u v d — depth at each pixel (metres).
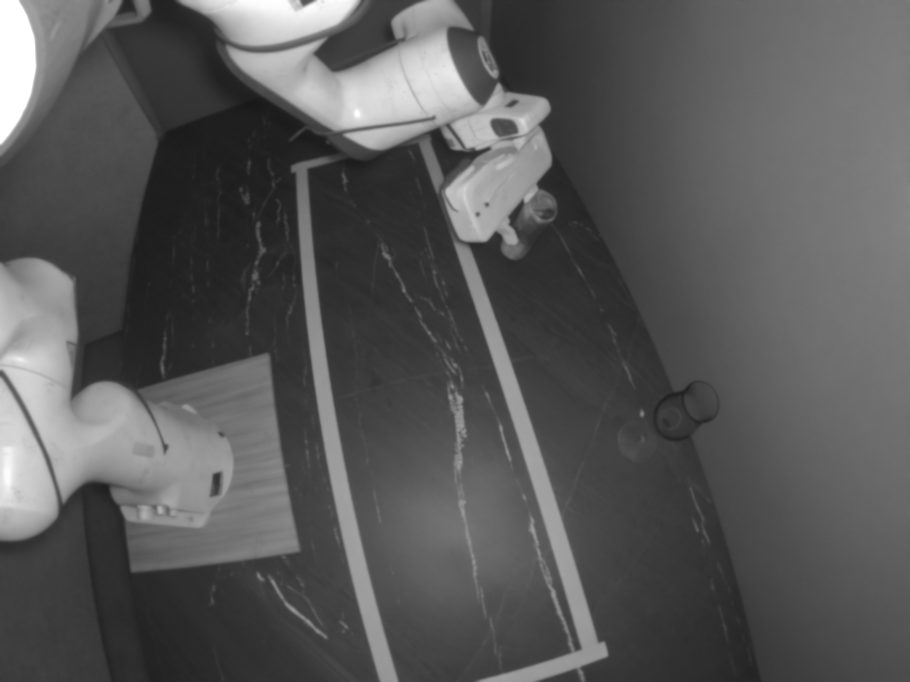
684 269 0.525
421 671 0.471
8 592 0.767
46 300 0.255
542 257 0.713
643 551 0.530
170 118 0.869
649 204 0.561
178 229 0.755
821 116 0.250
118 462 0.352
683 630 0.480
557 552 0.534
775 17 0.246
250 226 0.748
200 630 0.478
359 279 0.697
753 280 0.401
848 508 0.303
